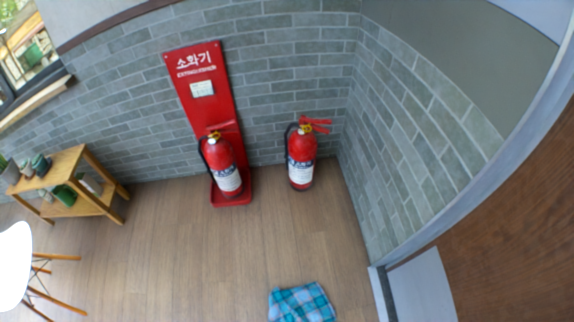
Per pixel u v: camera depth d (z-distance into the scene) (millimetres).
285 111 956
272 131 1044
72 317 690
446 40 299
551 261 134
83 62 579
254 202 1107
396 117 569
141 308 781
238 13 592
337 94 902
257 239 987
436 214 433
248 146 1109
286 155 1031
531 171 196
